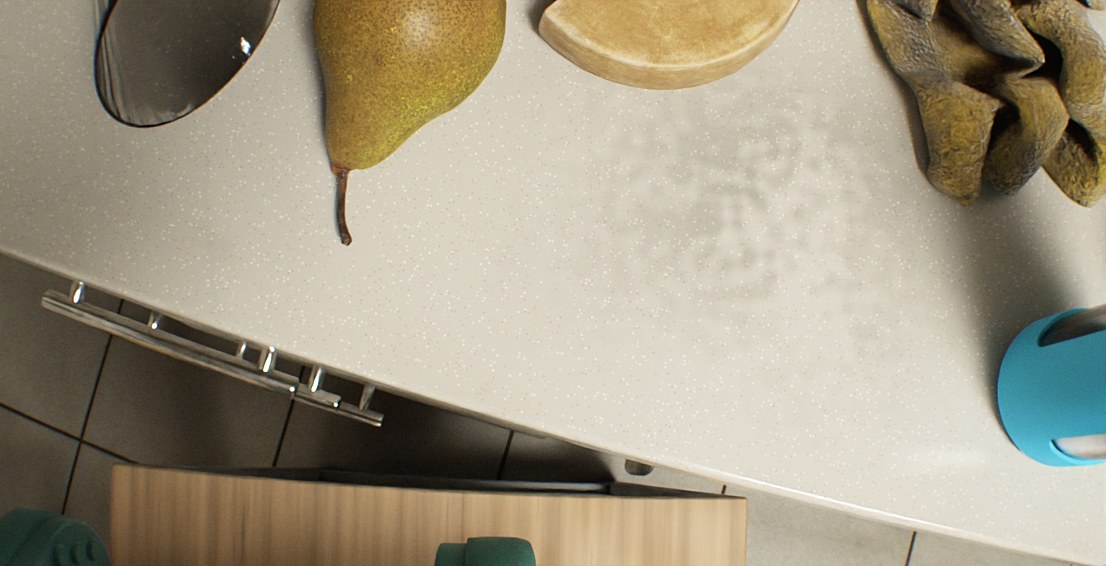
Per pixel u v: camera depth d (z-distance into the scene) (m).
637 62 0.377
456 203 0.385
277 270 0.373
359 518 0.536
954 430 0.384
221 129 0.383
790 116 0.406
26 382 1.181
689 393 0.377
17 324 1.196
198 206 0.375
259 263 0.373
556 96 0.398
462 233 0.383
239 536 0.526
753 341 0.384
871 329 0.390
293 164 0.382
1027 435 0.363
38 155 0.373
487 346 0.374
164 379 1.204
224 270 0.371
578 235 0.387
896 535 1.248
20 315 1.199
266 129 0.385
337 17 0.330
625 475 1.235
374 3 0.322
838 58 0.415
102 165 0.375
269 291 0.371
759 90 0.407
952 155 0.384
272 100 0.387
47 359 1.191
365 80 0.336
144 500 0.524
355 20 0.326
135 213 0.372
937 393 0.387
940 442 0.382
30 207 0.368
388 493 0.540
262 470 0.812
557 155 0.393
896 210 0.402
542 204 0.388
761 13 0.385
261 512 0.531
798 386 0.382
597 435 0.371
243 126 0.384
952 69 0.416
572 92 0.399
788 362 0.384
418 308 0.375
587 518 0.548
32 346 1.192
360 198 0.382
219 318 0.367
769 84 0.408
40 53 0.383
